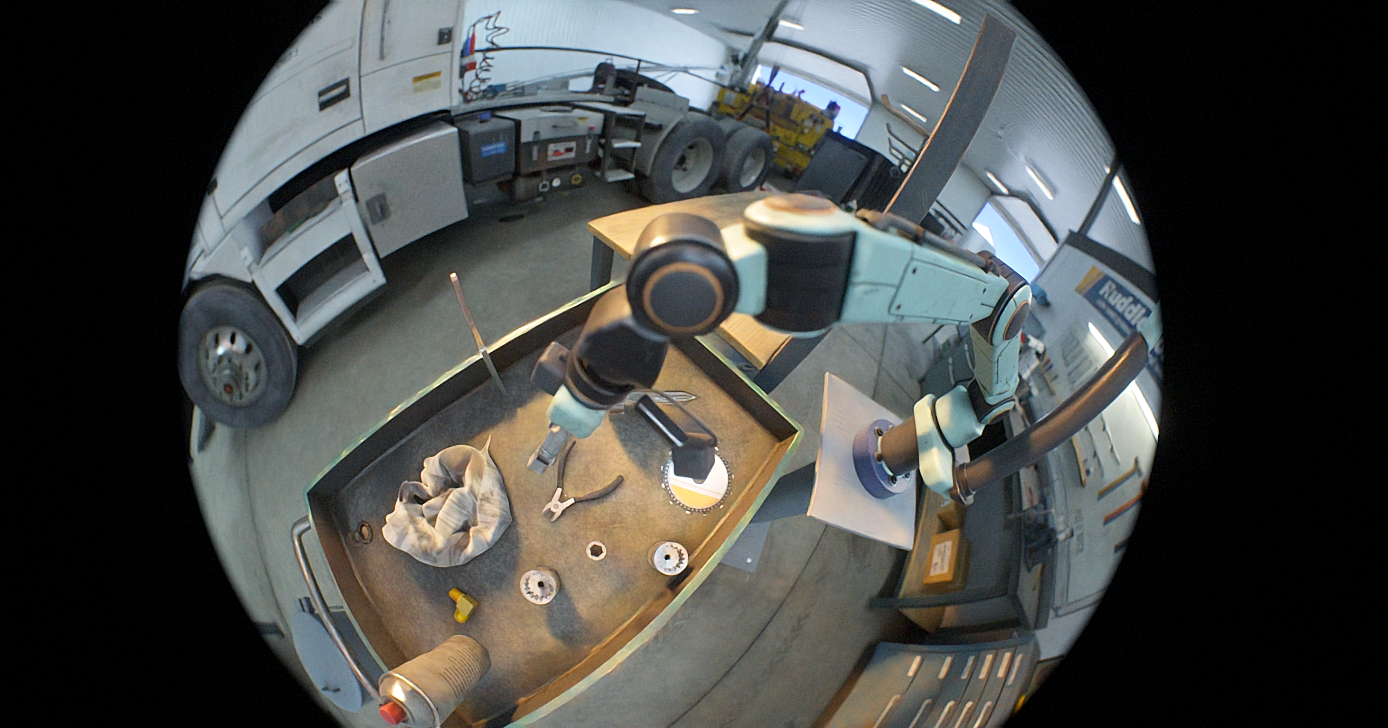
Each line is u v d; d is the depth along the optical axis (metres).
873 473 0.405
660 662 0.658
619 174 1.835
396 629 0.121
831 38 3.913
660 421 0.168
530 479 0.328
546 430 0.374
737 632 0.781
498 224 1.899
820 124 3.583
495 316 1.392
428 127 0.814
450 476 0.275
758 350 0.462
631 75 1.740
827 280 0.096
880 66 3.961
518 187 1.424
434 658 0.093
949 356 1.781
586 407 0.166
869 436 0.446
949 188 7.625
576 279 1.709
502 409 0.371
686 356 0.512
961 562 0.671
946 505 1.025
